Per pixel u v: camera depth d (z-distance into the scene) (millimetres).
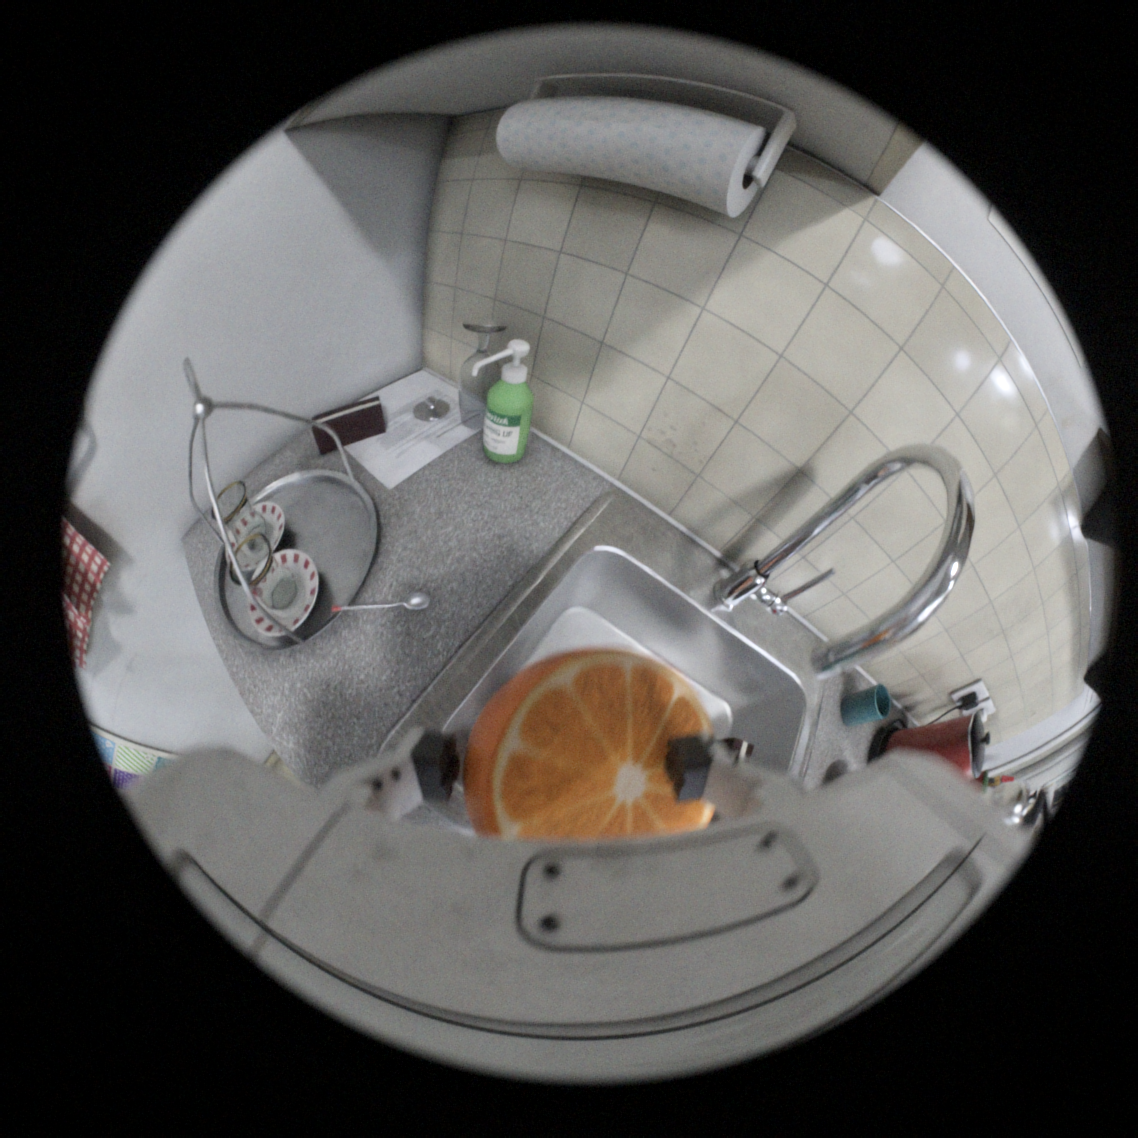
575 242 280
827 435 295
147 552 152
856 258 148
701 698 544
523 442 461
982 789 155
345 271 269
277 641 246
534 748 81
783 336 254
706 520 474
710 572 477
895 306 155
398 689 279
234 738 430
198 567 228
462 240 324
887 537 313
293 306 236
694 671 541
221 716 379
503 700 89
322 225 170
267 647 228
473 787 73
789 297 221
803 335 240
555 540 431
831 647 173
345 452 405
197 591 215
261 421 307
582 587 521
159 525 171
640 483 496
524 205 256
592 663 103
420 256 358
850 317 196
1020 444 114
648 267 271
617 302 320
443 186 248
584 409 457
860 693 389
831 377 251
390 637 303
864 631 150
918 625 118
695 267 248
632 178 146
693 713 114
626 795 86
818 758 354
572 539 436
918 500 259
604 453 494
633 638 569
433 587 349
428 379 548
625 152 114
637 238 249
